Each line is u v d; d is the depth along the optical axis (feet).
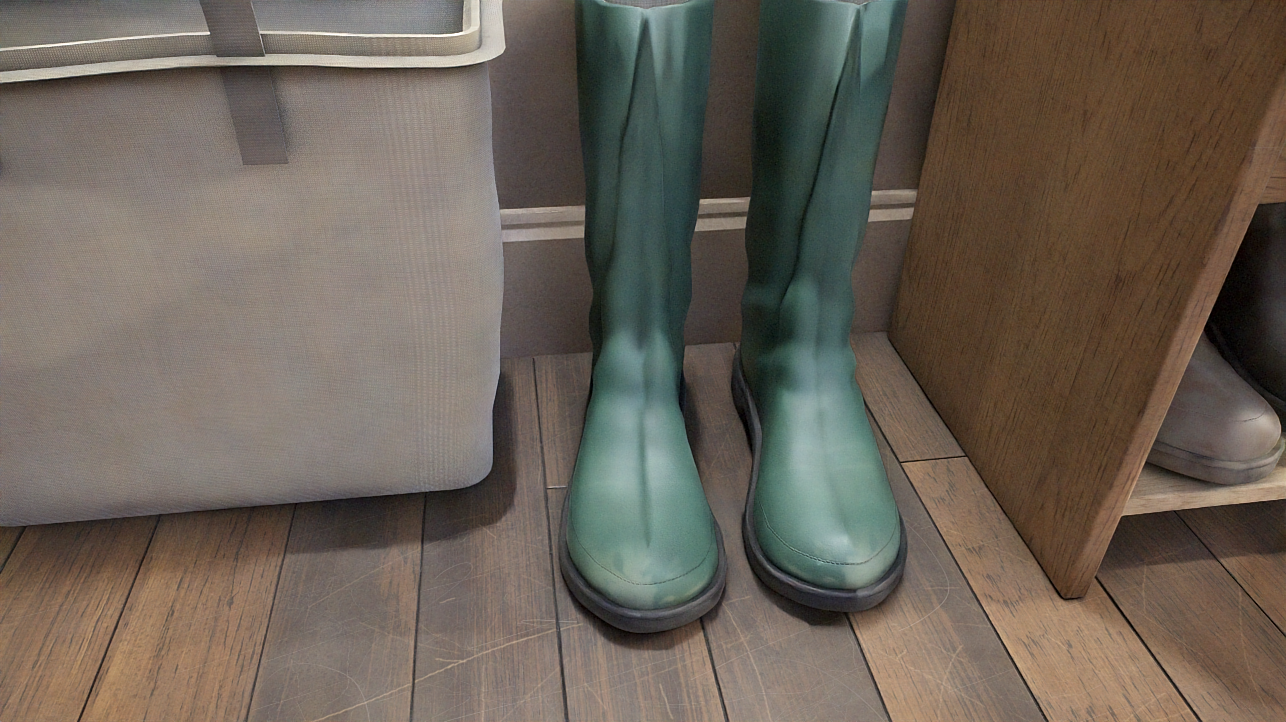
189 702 1.749
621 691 1.783
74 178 1.645
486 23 1.795
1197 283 1.531
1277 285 2.154
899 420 2.499
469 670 1.816
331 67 1.597
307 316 1.889
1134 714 1.760
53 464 2.027
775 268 2.130
